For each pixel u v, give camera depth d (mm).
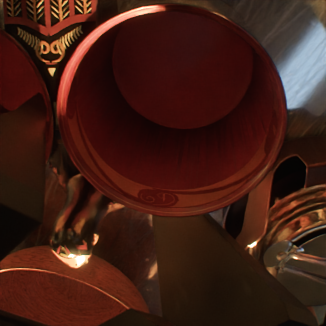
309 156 174
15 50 180
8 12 106
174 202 135
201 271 131
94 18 104
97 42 125
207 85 176
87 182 161
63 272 195
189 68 173
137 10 101
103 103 159
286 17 172
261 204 166
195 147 168
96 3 102
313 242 160
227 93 176
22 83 187
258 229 155
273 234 176
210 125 182
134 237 247
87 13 103
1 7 122
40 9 104
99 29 105
